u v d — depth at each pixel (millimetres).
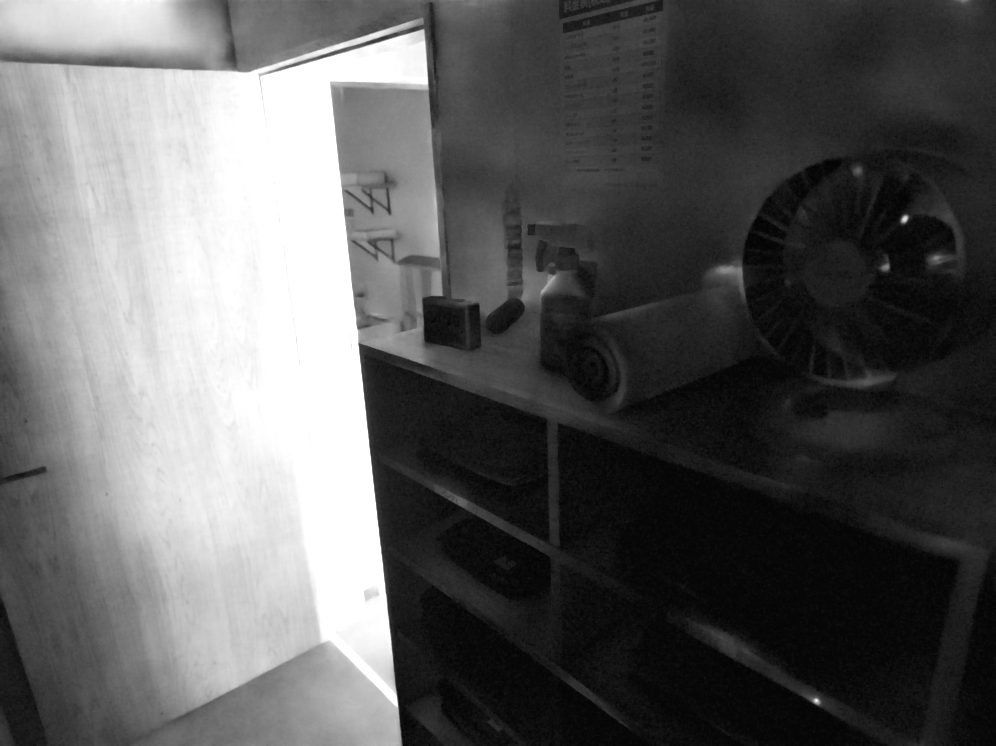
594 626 962
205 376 2040
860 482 590
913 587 760
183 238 1918
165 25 1877
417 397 1219
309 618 2471
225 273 2015
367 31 1470
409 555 1204
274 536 2306
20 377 1732
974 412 713
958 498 556
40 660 1904
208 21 1947
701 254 988
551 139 1154
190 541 2117
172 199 1878
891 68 752
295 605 2420
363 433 2592
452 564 1171
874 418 640
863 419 640
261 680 2373
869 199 629
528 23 1132
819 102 817
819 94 815
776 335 729
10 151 1623
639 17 972
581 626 940
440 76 1334
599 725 1028
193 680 2222
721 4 879
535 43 1131
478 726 1232
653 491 994
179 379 1992
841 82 794
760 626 692
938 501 553
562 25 1078
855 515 550
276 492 2276
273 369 2177
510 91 1200
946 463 617
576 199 1144
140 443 1958
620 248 1098
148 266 1874
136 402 1927
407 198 3926
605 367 753
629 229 1075
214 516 2151
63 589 1905
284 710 2238
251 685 2352
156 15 1858
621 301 1122
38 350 1746
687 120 954
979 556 488
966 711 565
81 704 2003
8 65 1587
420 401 1226
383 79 2344
